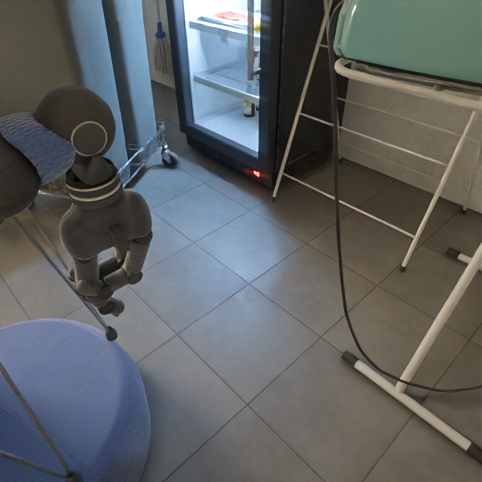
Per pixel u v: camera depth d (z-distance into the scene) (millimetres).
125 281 536
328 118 1820
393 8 351
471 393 1041
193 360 1137
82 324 1029
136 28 1529
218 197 1774
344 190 1792
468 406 1014
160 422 1002
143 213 497
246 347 1166
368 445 947
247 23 1331
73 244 466
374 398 1037
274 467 915
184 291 1343
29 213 771
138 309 1287
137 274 542
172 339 1194
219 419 1004
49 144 374
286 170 1779
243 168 1845
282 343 1174
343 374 1092
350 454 933
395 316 1240
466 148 1569
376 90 1739
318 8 1456
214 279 1383
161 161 2040
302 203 1722
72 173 460
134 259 526
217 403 1036
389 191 1777
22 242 1564
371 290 1326
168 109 2569
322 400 1036
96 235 466
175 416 1013
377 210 1670
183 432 981
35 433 806
